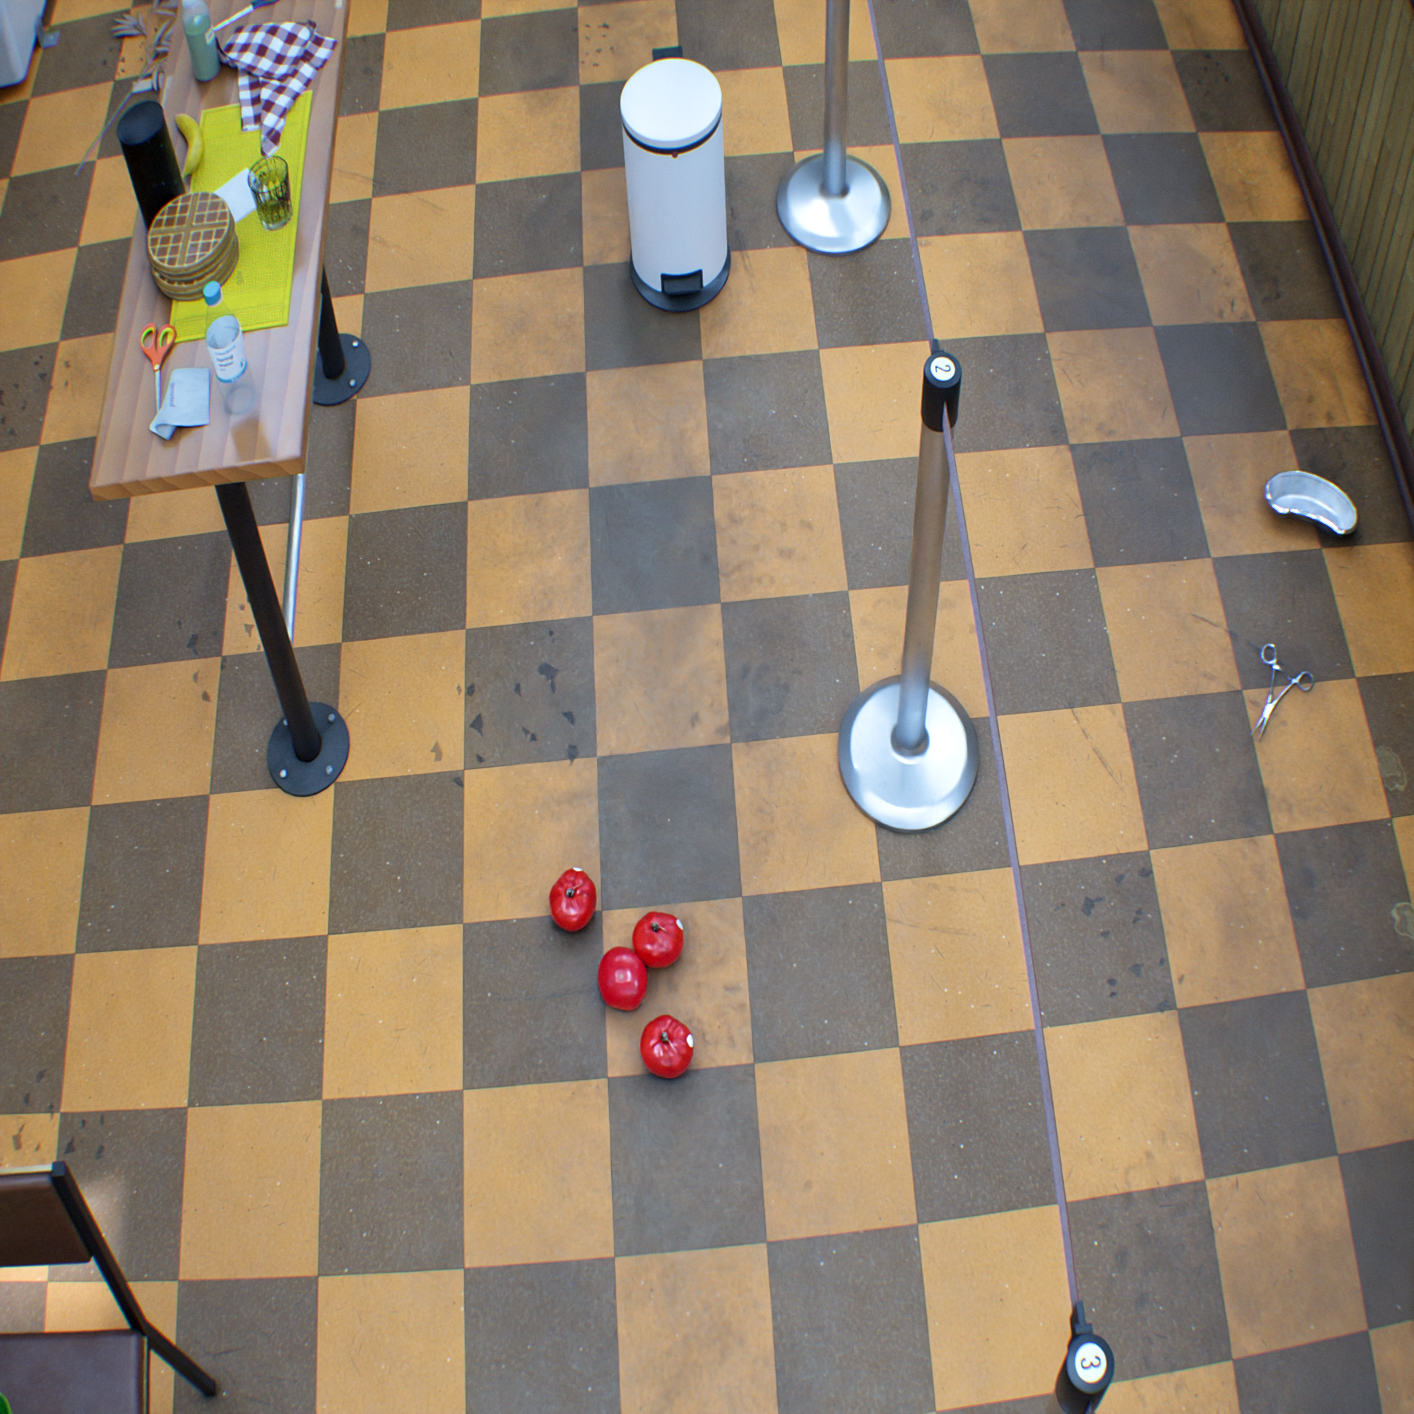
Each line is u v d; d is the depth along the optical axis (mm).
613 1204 3280
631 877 3611
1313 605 3863
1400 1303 3084
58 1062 3449
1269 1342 3073
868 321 4317
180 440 2962
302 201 3235
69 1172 2460
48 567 4071
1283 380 4190
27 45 4966
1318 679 3767
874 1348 3123
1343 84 4178
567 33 4913
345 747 3780
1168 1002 3420
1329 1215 3182
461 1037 3455
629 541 4020
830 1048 3413
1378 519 3974
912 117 4680
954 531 3997
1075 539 3974
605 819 3679
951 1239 3215
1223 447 4091
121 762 3795
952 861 3596
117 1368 2668
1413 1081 3300
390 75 4867
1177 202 4500
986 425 4145
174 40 3515
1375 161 4023
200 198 3148
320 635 3934
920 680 3491
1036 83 4741
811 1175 3291
